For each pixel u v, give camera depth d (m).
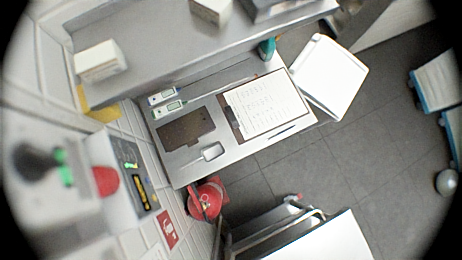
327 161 1.666
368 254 0.712
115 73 0.412
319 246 0.721
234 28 0.442
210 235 1.165
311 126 1.463
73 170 0.217
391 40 1.958
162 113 0.788
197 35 0.437
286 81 0.845
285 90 0.835
